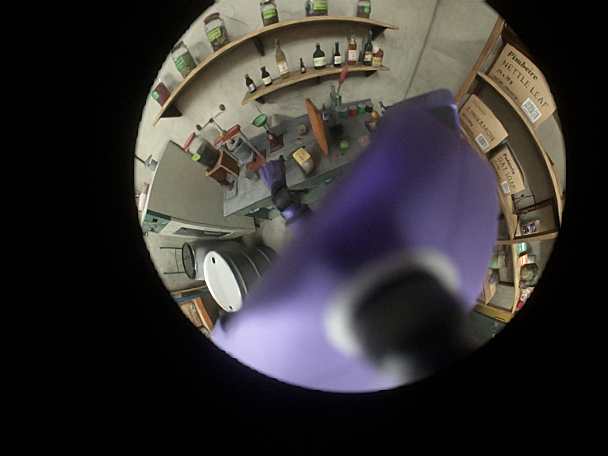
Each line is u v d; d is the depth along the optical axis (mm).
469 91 491
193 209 355
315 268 50
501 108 293
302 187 883
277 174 511
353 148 897
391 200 69
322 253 55
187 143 249
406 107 121
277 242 1246
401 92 1139
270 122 808
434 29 353
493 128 315
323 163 831
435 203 68
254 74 416
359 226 63
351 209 67
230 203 636
